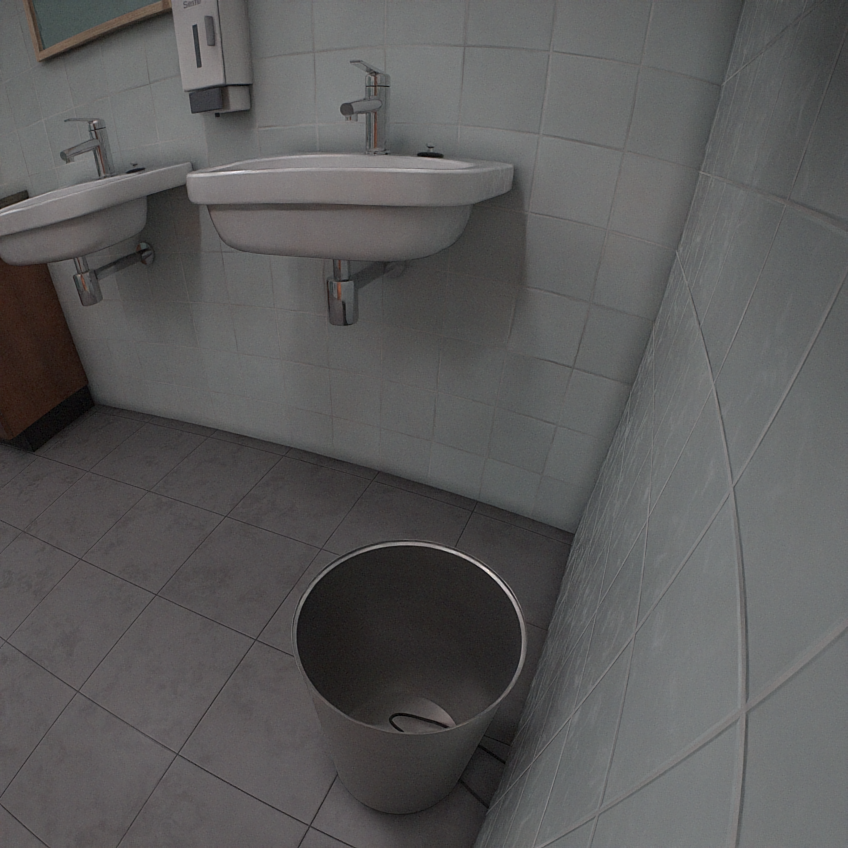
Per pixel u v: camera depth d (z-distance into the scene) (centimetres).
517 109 58.7
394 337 106.5
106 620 110.0
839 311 13.7
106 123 81.2
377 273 85.9
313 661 69.7
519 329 92.5
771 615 16.0
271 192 54.6
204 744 92.6
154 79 70.1
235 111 73.6
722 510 24.5
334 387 125.0
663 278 71.1
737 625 18.8
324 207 55.9
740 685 16.8
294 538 125.1
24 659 103.1
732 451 24.9
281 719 96.0
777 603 15.7
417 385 114.3
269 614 111.1
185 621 109.9
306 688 100.2
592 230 70.6
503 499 129.6
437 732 50.0
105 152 81.3
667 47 41.0
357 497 134.4
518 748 79.6
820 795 9.8
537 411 105.5
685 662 23.6
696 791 17.1
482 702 77.6
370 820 84.4
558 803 38.7
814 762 10.6
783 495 17.2
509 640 63.1
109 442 154.8
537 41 48.0
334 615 71.4
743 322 26.5
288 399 134.6
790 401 17.9
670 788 19.6
